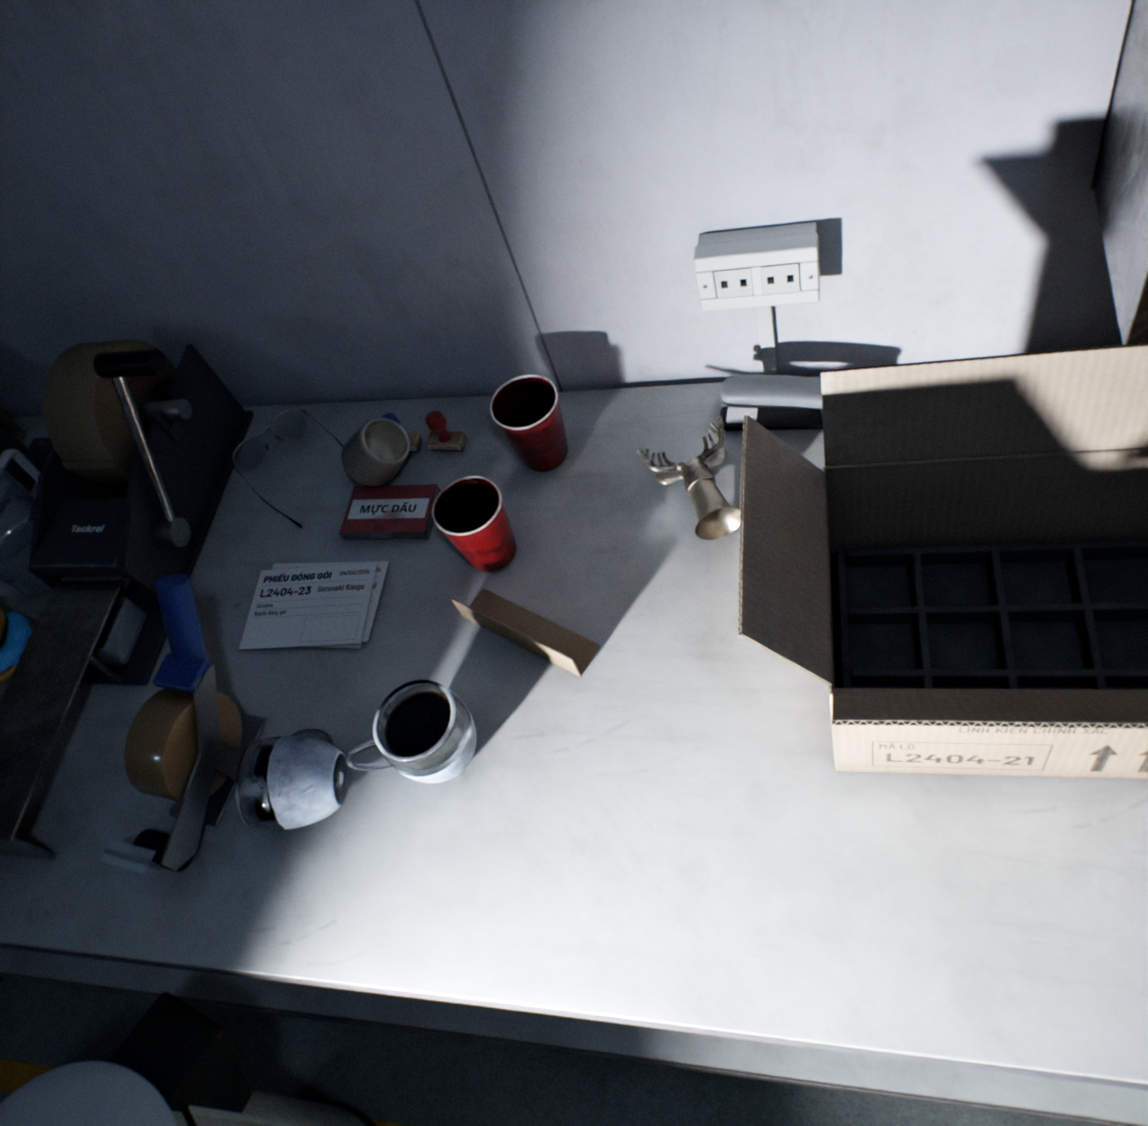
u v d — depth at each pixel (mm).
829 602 816
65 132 1034
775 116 904
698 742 961
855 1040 800
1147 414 792
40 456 1412
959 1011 794
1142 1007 766
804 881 872
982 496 898
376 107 955
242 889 996
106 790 1096
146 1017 1183
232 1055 1198
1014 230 972
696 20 840
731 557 1061
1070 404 794
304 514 1243
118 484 1306
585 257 1074
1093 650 872
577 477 1170
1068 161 902
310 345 1262
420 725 960
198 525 1261
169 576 987
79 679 1100
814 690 961
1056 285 1021
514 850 949
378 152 998
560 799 964
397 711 976
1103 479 860
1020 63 832
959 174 929
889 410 823
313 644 1125
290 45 913
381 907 951
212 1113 1181
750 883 882
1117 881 815
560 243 1062
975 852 852
